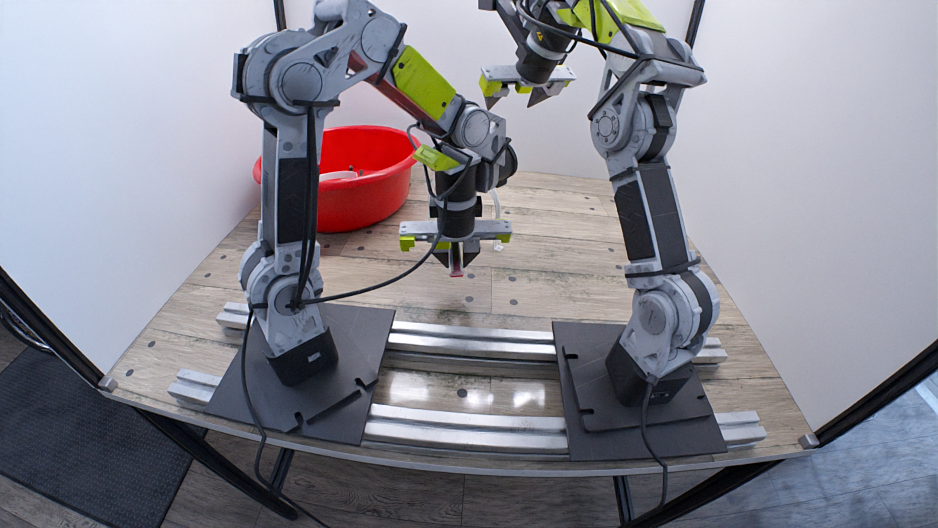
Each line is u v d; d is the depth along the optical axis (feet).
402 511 3.286
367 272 2.042
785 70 1.455
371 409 1.227
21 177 0.875
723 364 1.567
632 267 1.097
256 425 1.064
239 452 3.575
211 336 1.577
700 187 2.381
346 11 0.704
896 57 0.863
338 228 2.267
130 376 1.322
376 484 3.501
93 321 1.241
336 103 0.845
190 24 1.577
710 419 1.174
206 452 1.901
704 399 1.249
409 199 2.763
